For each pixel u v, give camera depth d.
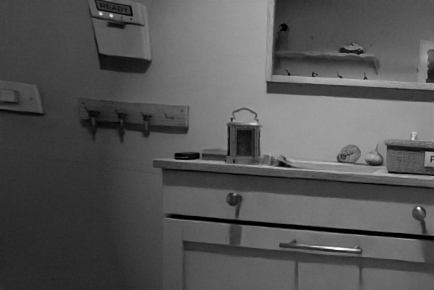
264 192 0.917
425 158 0.914
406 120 1.165
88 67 1.244
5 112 1.275
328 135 1.192
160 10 1.205
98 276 1.311
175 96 1.228
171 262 0.958
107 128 1.259
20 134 1.280
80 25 1.232
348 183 0.895
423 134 1.164
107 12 1.187
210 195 0.931
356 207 0.899
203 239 0.944
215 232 0.939
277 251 0.936
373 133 1.178
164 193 0.942
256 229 0.928
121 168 1.269
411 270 0.909
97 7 1.187
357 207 0.899
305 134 1.199
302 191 0.908
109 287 1.312
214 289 0.963
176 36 1.209
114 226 1.291
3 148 1.287
